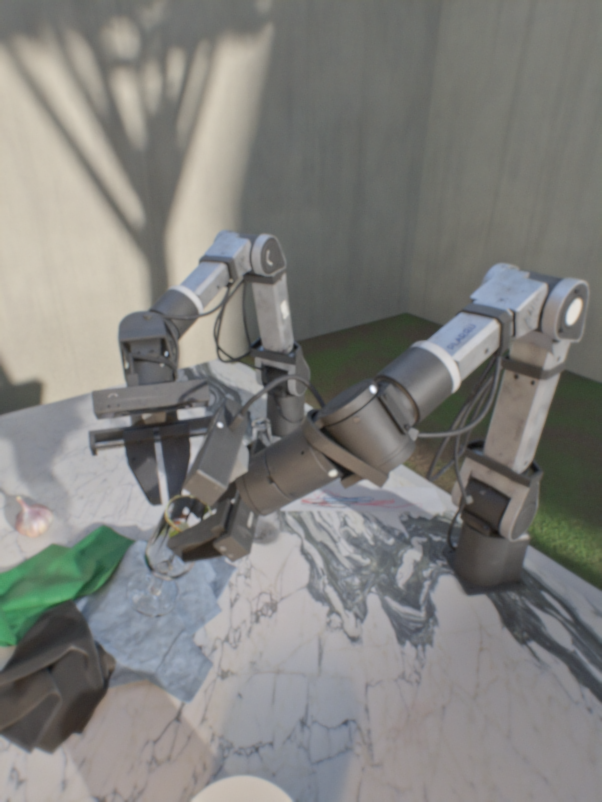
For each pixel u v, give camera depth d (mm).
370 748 547
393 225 3935
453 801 505
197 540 473
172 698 592
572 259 3196
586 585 747
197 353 3350
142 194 2772
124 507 881
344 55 3155
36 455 1013
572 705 590
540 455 2536
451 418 2843
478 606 709
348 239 3728
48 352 2798
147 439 607
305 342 3789
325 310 3859
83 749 543
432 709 584
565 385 3216
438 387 462
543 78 3049
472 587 732
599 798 509
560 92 2996
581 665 634
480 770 530
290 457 461
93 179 2605
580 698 597
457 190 3706
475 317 508
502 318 495
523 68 3123
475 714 580
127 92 2546
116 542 802
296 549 799
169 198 2864
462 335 493
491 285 537
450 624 683
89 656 595
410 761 536
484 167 3495
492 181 3476
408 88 3530
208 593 692
